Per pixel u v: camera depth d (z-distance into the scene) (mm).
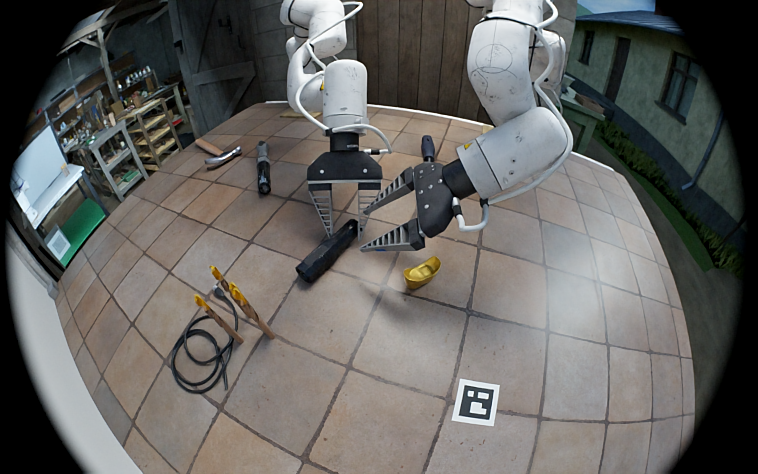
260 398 289
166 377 286
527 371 307
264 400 287
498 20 208
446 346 343
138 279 408
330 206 441
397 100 1467
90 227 1430
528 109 264
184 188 627
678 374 222
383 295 402
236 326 355
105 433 167
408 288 410
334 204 549
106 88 3150
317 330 362
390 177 615
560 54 419
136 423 218
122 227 525
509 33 202
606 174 697
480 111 1334
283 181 615
